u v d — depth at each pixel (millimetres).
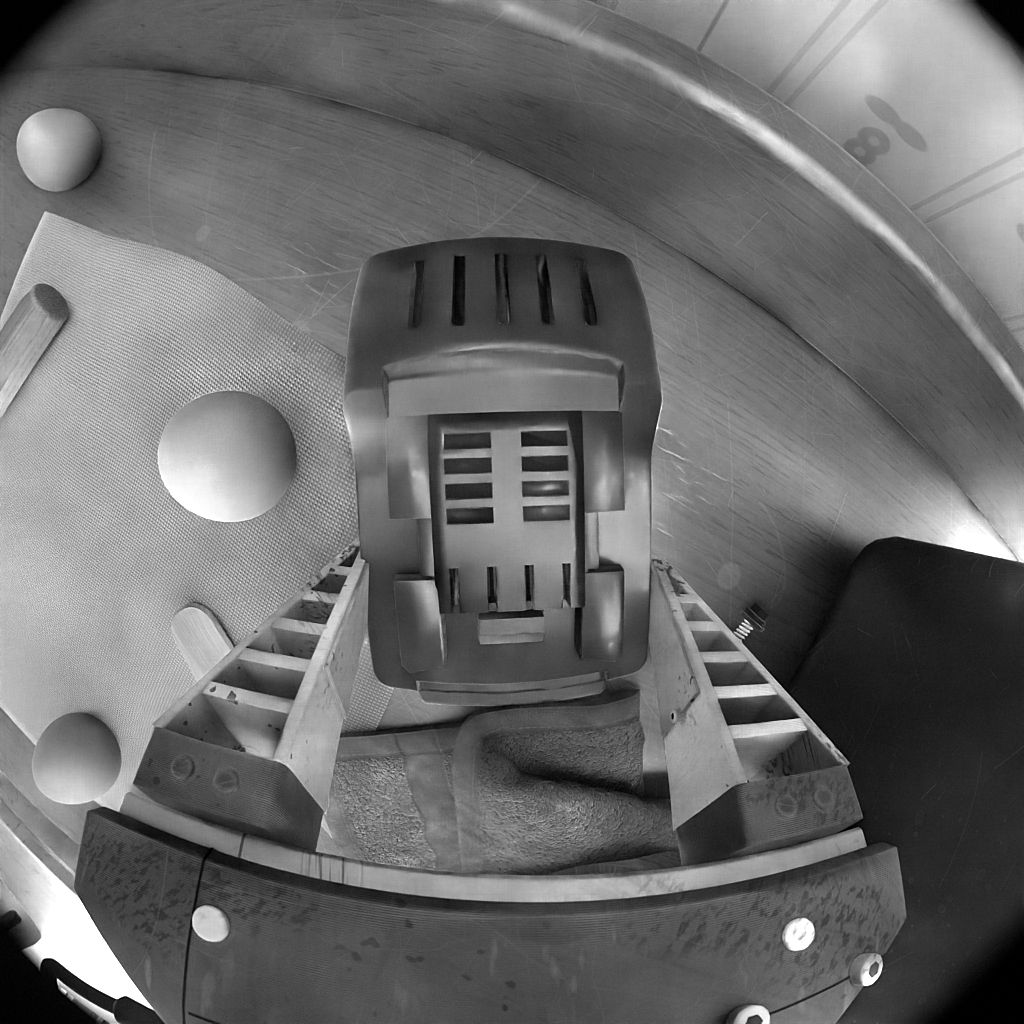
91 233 148
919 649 114
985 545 194
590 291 107
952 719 89
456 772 160
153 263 153
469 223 164
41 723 163
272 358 162
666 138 111
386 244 162
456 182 162
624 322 106
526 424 108
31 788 165
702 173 118
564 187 165
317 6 92
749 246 139
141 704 167
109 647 164
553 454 109
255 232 158
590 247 115
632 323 107
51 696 163
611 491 110
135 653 166
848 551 185
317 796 78
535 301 103
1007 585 91
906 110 78
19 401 151
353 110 156
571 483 110
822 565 184
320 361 163
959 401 132
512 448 108
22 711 161
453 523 109
